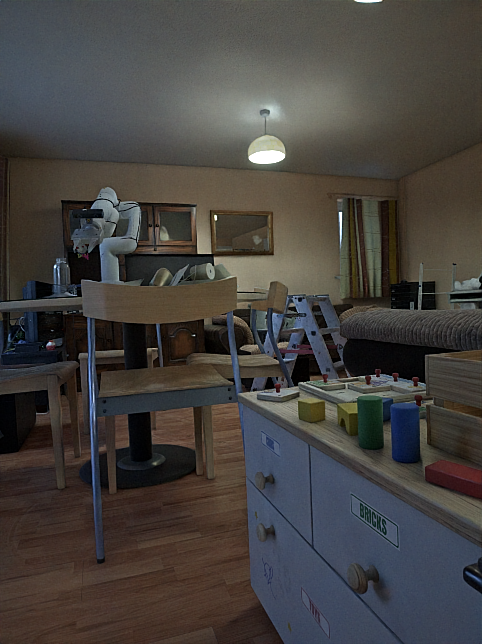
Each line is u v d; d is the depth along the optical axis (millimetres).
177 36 2466
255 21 2365
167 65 2760
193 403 1357
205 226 4801
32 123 3482
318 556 660
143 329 1924
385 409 689
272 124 3745
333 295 5318
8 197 3797
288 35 2503
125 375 1576
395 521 476
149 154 4324
